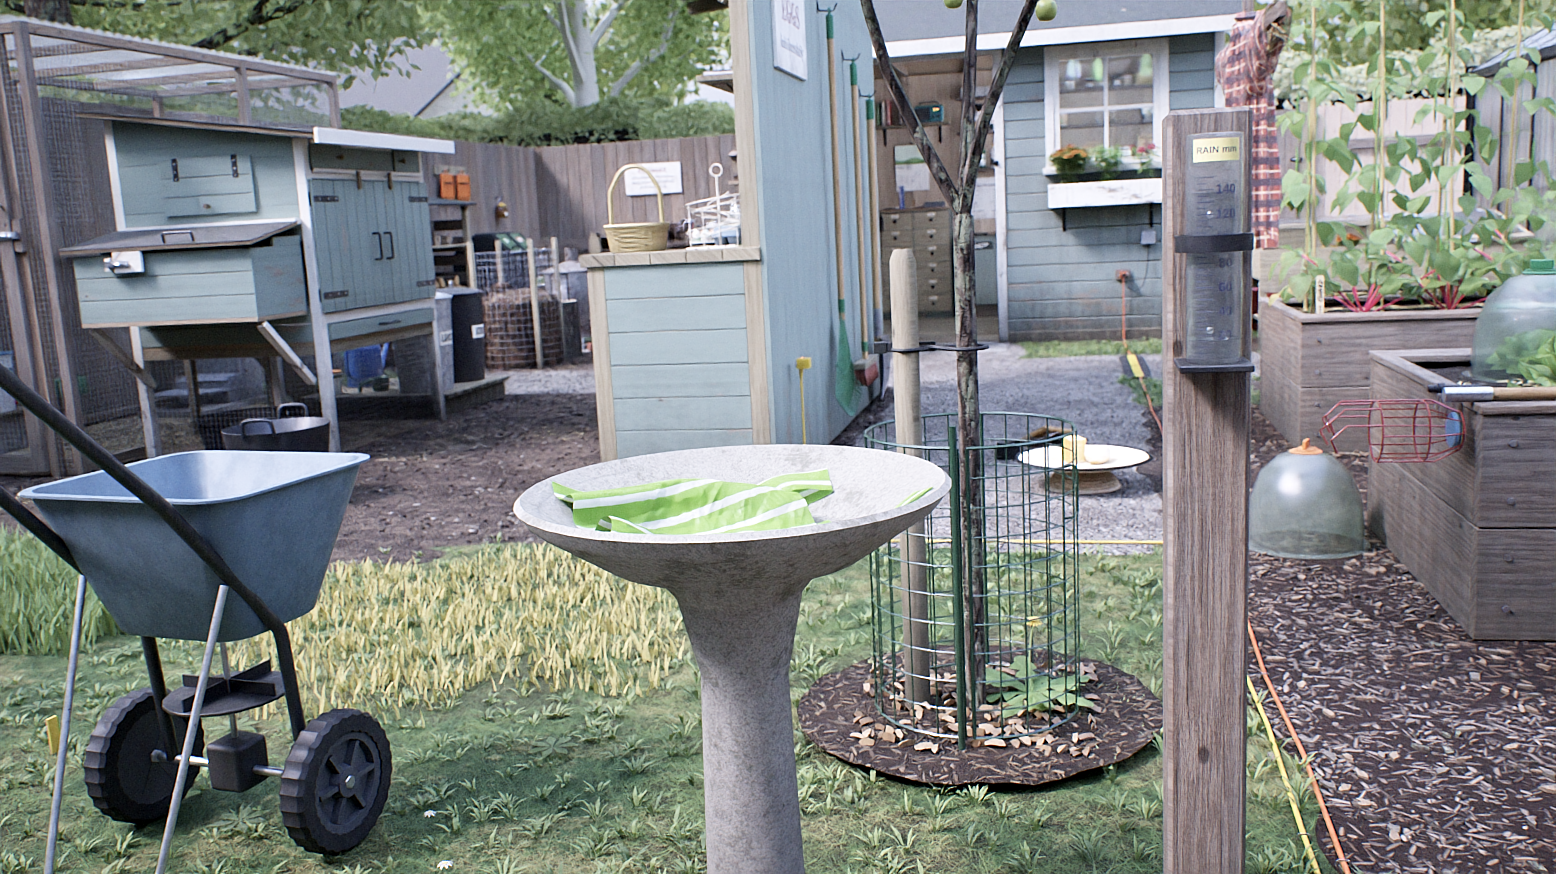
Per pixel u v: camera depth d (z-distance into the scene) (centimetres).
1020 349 860.1
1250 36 370.9
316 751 193.2
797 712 240.8
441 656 283.3
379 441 611.3
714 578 130.4
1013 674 254.7
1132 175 867.7
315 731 195.0
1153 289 877.4
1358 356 459.2
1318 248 767.3
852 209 580.7
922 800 208.6
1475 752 215.2
